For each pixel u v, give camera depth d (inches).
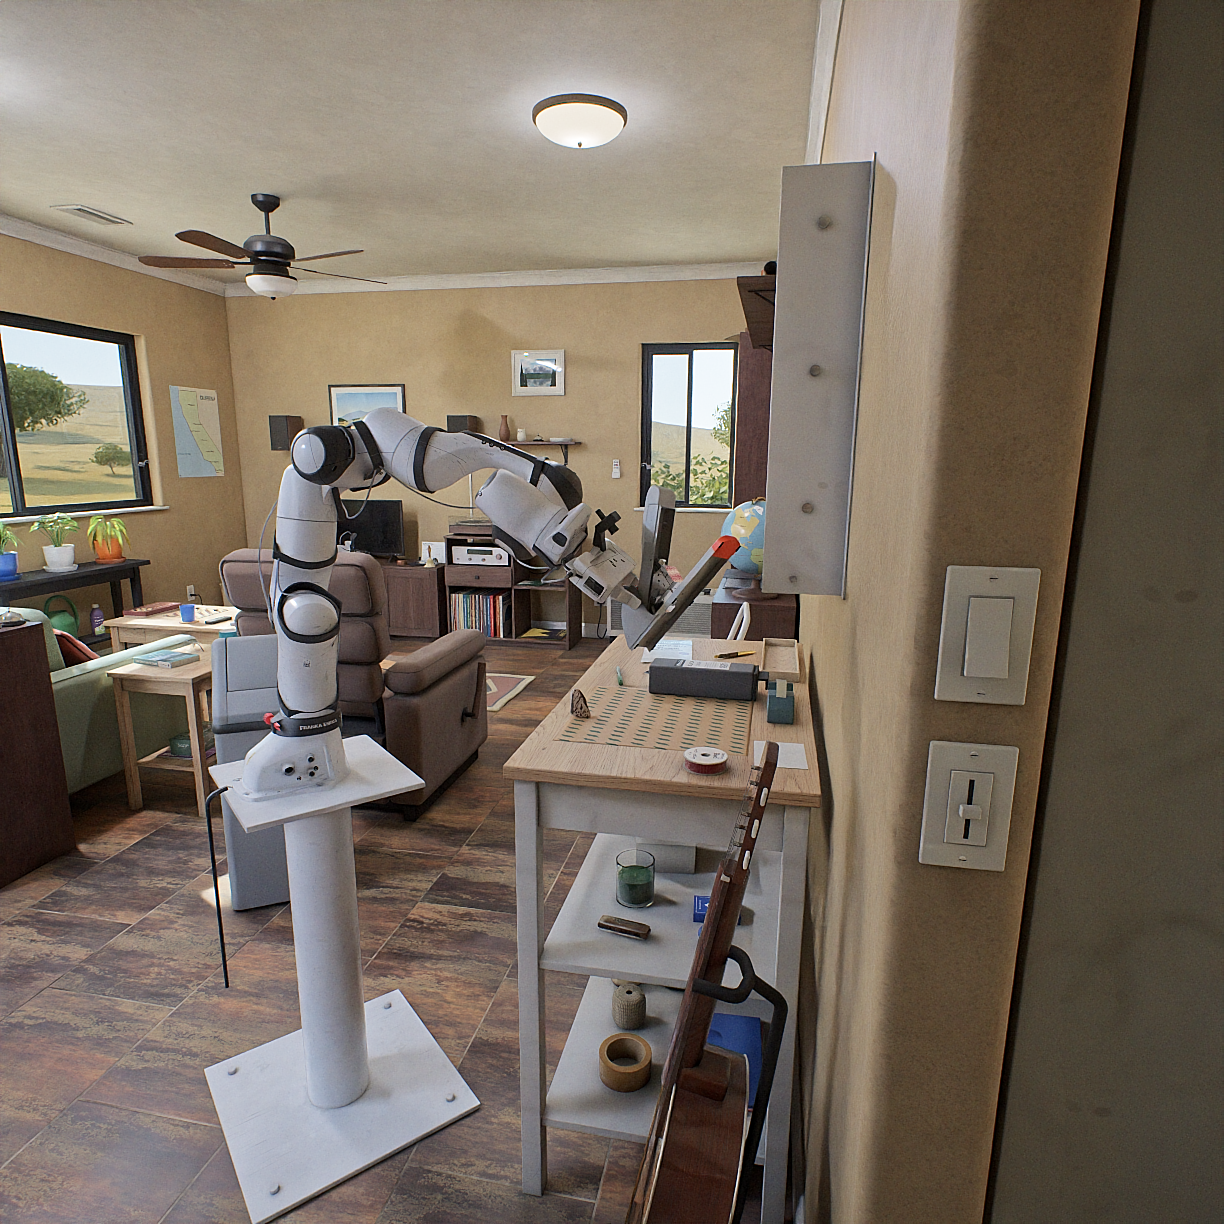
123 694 121.02
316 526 58.60
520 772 52.67
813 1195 49.60
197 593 240.11
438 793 129.62
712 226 177.98
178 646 136.83
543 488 52.76
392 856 111.14
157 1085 70.84
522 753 55.01
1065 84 21.94
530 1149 59.73
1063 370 23.38
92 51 101.60
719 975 40.22
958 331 23.75
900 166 33.35
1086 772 27.12
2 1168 62.56
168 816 122.75
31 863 106.34
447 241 192.32
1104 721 26.66
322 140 130.22
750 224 176.21
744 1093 41.94
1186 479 24.69
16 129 126.63
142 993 82.80
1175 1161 29.33
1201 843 26.83
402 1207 59.58
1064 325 23.14
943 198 23.66
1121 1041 28.81
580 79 108.26
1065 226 22.63
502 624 230.28
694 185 150.80
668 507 49.57
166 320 222.74
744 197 157.66
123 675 119.29
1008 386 23.77
